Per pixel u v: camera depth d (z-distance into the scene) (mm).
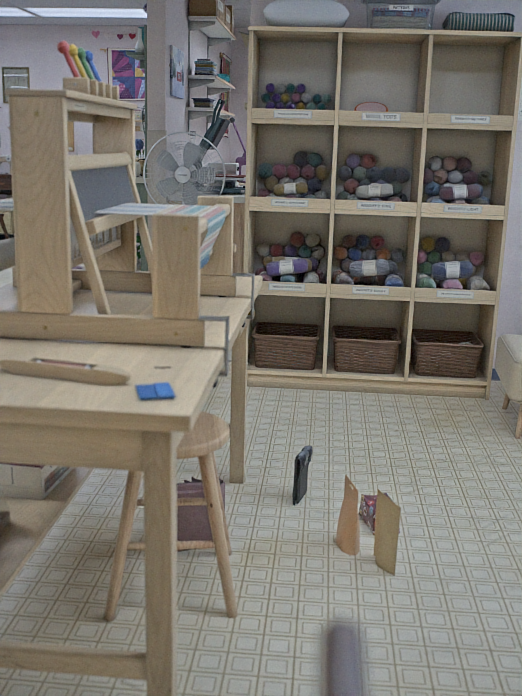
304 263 3679
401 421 3383
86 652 1469
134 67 8295
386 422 3365
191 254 1632
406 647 1849
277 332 4051
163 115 5103
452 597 2062
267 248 3881
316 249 3861
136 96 8369
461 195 3546
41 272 1668
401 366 3866
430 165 3724
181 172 3875
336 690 276
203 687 1692
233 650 1820
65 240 1646
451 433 3257
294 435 3185
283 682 1716
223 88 6714
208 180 3910
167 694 1456
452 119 3408
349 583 2116
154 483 1351
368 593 2071
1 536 1851
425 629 1920
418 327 3985
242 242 5316
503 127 3400
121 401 1327
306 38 3589
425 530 2422
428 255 3829
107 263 2246
